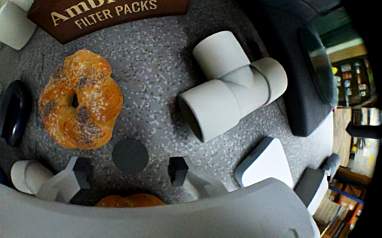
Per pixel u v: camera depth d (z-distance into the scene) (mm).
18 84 96
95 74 89
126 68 118
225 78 87
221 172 124
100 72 92
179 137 121
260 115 123
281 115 124
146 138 121
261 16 93
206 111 79
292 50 85
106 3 78
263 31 104
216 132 85
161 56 118
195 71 119
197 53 94
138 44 117
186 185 90
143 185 123
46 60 114
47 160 119
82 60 89
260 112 123
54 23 74
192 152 122
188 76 119
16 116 93
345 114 1144
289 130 125
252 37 119
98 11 85
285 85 83
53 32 85
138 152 104
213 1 116
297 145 126
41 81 115
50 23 71
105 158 121
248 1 95
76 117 91
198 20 117
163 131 121
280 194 51
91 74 88
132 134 120
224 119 81
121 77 118
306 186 111
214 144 123
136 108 120
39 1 50
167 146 122
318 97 88
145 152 105
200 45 87
